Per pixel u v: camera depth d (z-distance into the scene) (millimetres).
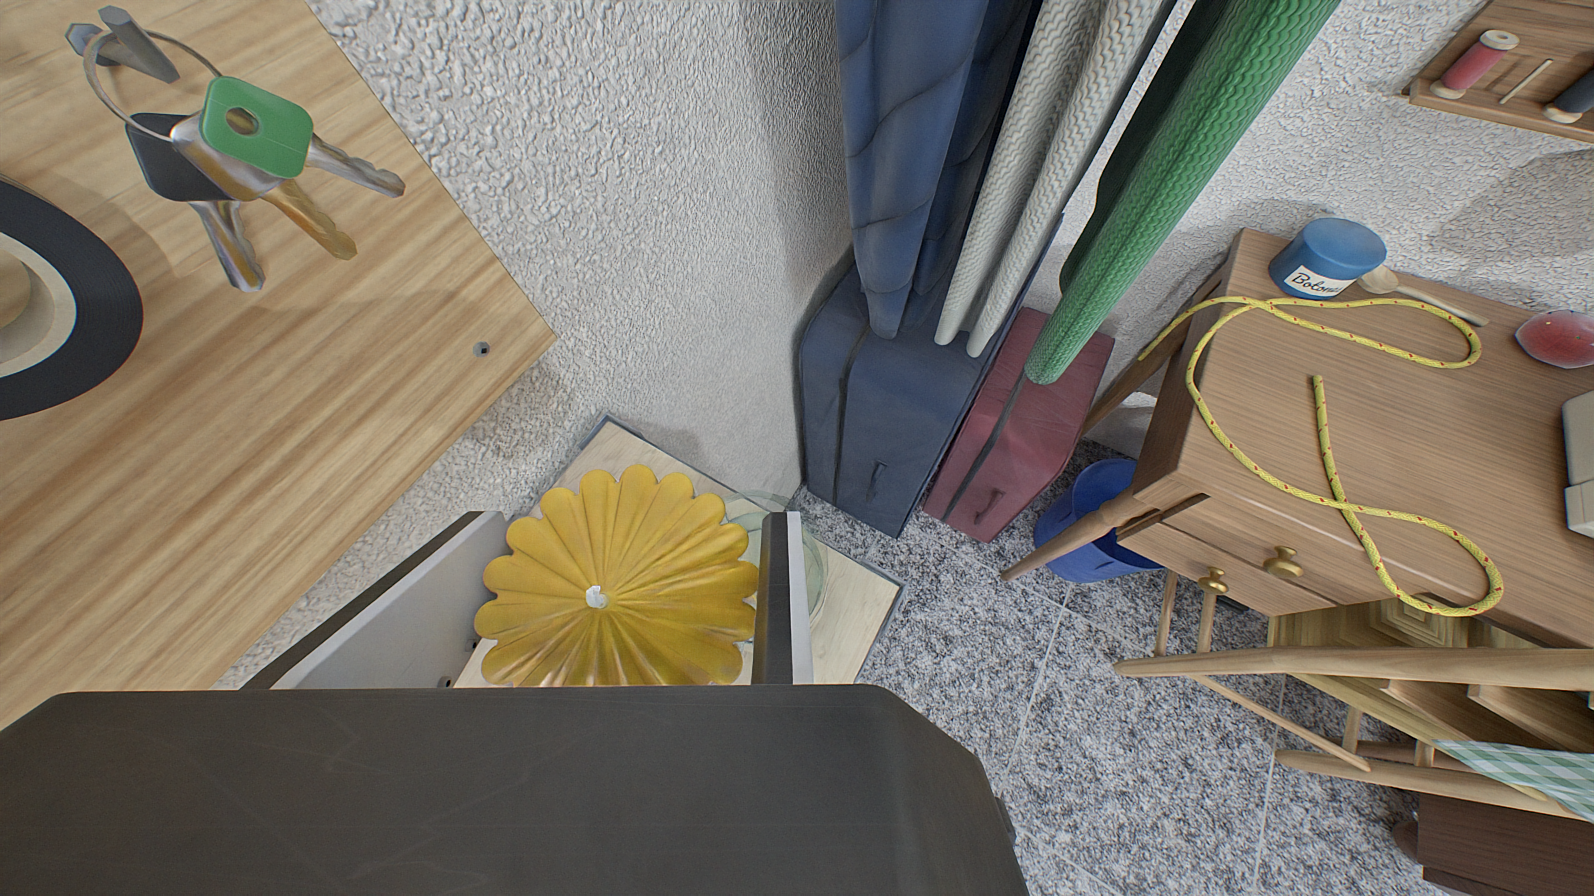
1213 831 986
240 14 154
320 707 52
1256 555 630
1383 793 1003
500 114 260
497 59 248
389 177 179
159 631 206
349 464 243
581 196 326
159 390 175
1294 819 990
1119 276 366
